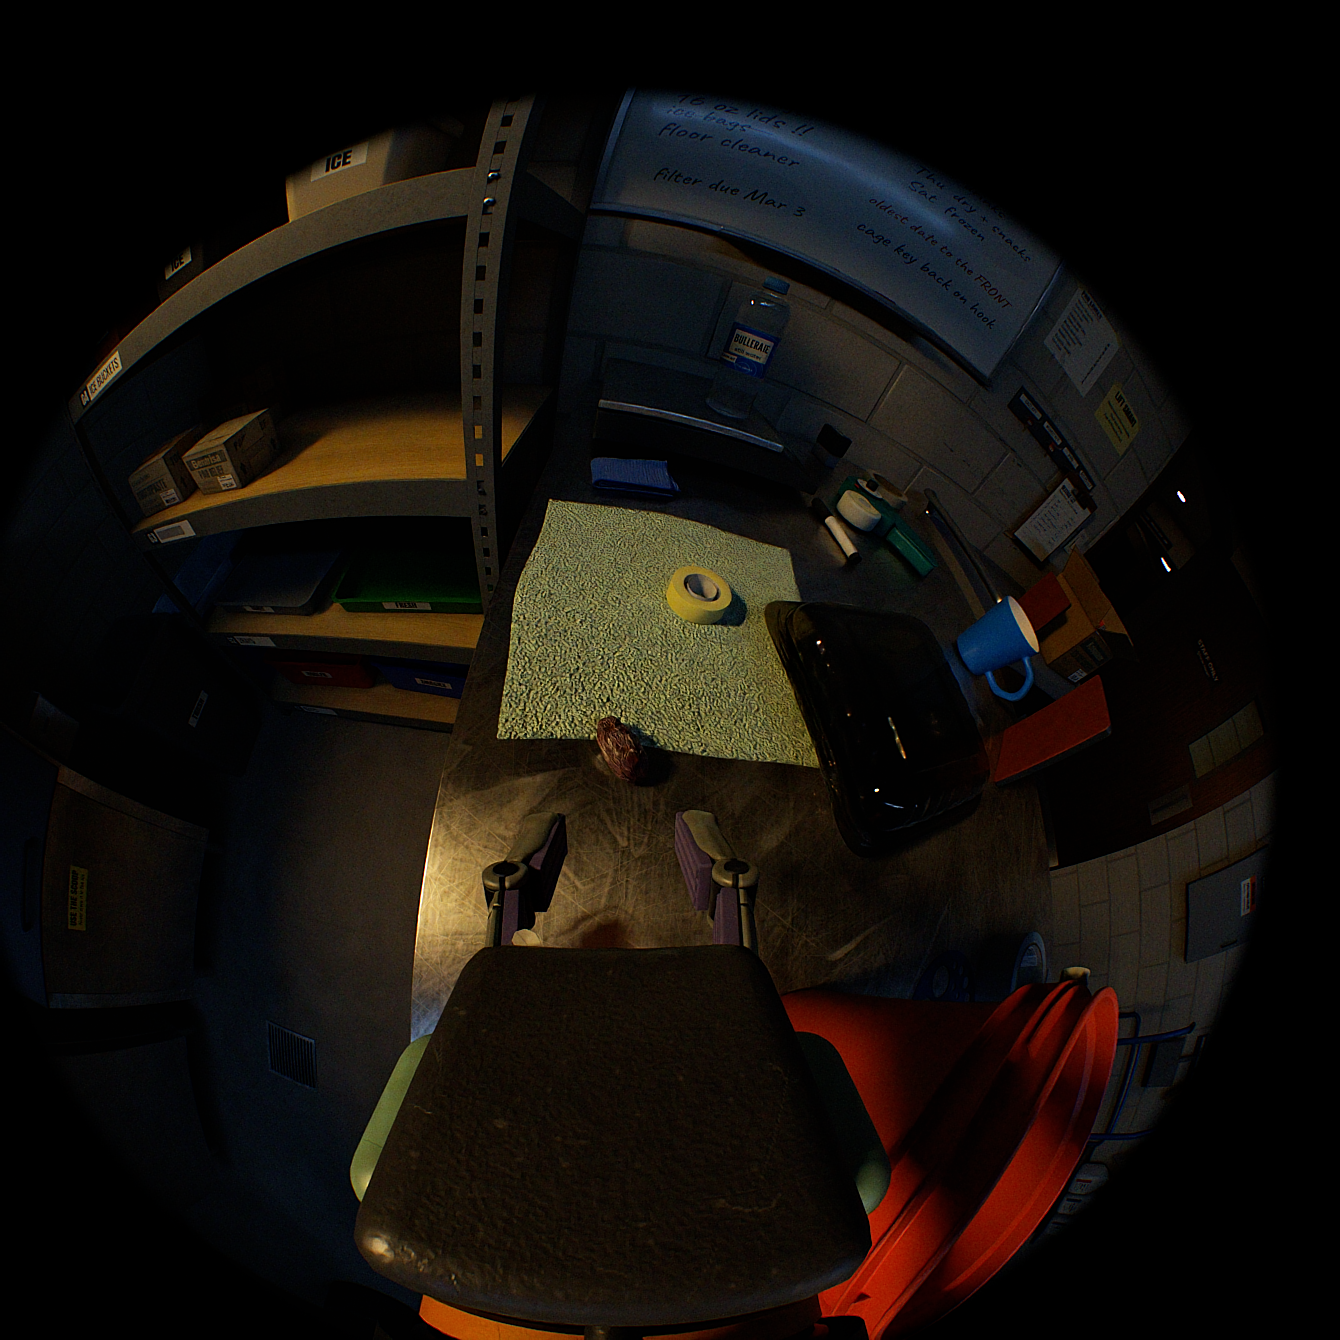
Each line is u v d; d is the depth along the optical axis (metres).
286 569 0.715
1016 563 0.746
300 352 0.356
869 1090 0.086
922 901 0.260
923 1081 0.071
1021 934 0.228
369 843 0.978
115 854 0.343
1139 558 1.568
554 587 0.308
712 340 0.469
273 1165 0.382
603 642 0.294
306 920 0.840
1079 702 0.245
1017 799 0.343
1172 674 0.466
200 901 0.732
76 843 0.219
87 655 0.444
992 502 0.608
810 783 0.282
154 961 0.395
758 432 0.398
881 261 0.194
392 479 0.373
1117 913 0.688
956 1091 0.057
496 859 0.220
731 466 0.444
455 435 0.432
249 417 0.279
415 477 0.377
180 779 0.849
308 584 0.709
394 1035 0.776
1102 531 0.452
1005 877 0.291
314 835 0.942
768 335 0.268
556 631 0.290
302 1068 0.635
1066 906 1.035
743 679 0.307
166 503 0.286
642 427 0.397
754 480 0.470
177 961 0.485
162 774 0.824
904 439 0.563
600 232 0.260
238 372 0.312
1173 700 0.471
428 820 1.045
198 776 0.880
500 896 0.079
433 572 0.780
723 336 0.457
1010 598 0.337
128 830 0.399
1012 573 0.786
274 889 0.843
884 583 0.435
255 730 0.985
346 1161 0.518
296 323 0.281
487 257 0.139
